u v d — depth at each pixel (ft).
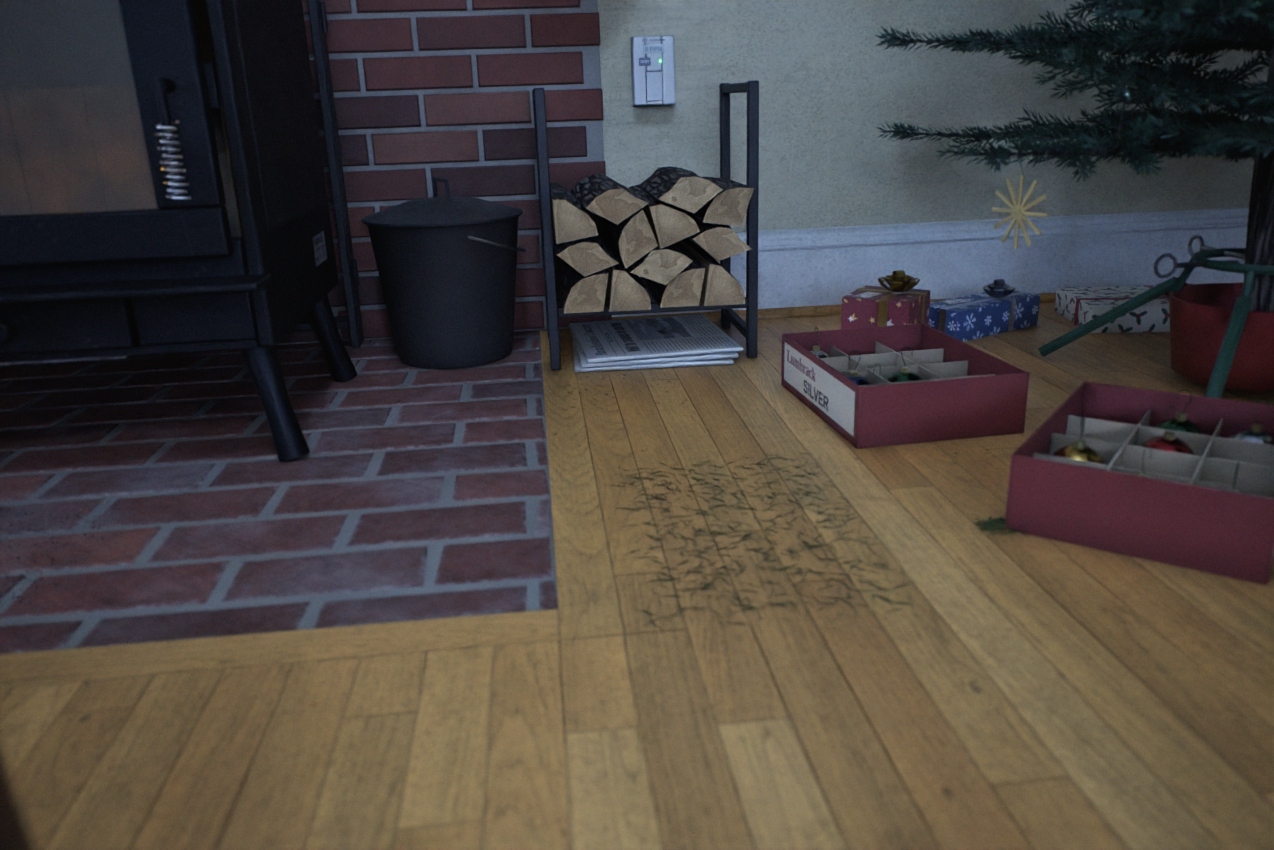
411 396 5.276
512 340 6.052
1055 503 3.311
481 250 5.568
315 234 5.055
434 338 5.699
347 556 3.424
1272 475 3.368
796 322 6.638
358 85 6.036
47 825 2.165
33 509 3.930
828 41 6.337
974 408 4.300
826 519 3.563
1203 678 2.549
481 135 6.216
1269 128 3.813
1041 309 6.766
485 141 6.217
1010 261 6.881
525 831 2.097
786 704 2.501
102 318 4.000
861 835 2.053
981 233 6.808
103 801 2.234
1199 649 2.678
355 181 6.206
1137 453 3.605
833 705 2.491
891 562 3.231
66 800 2.242
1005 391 4.301
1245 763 2.228
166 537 3.638
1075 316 6.305
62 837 2.127
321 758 2.356
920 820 2.090
